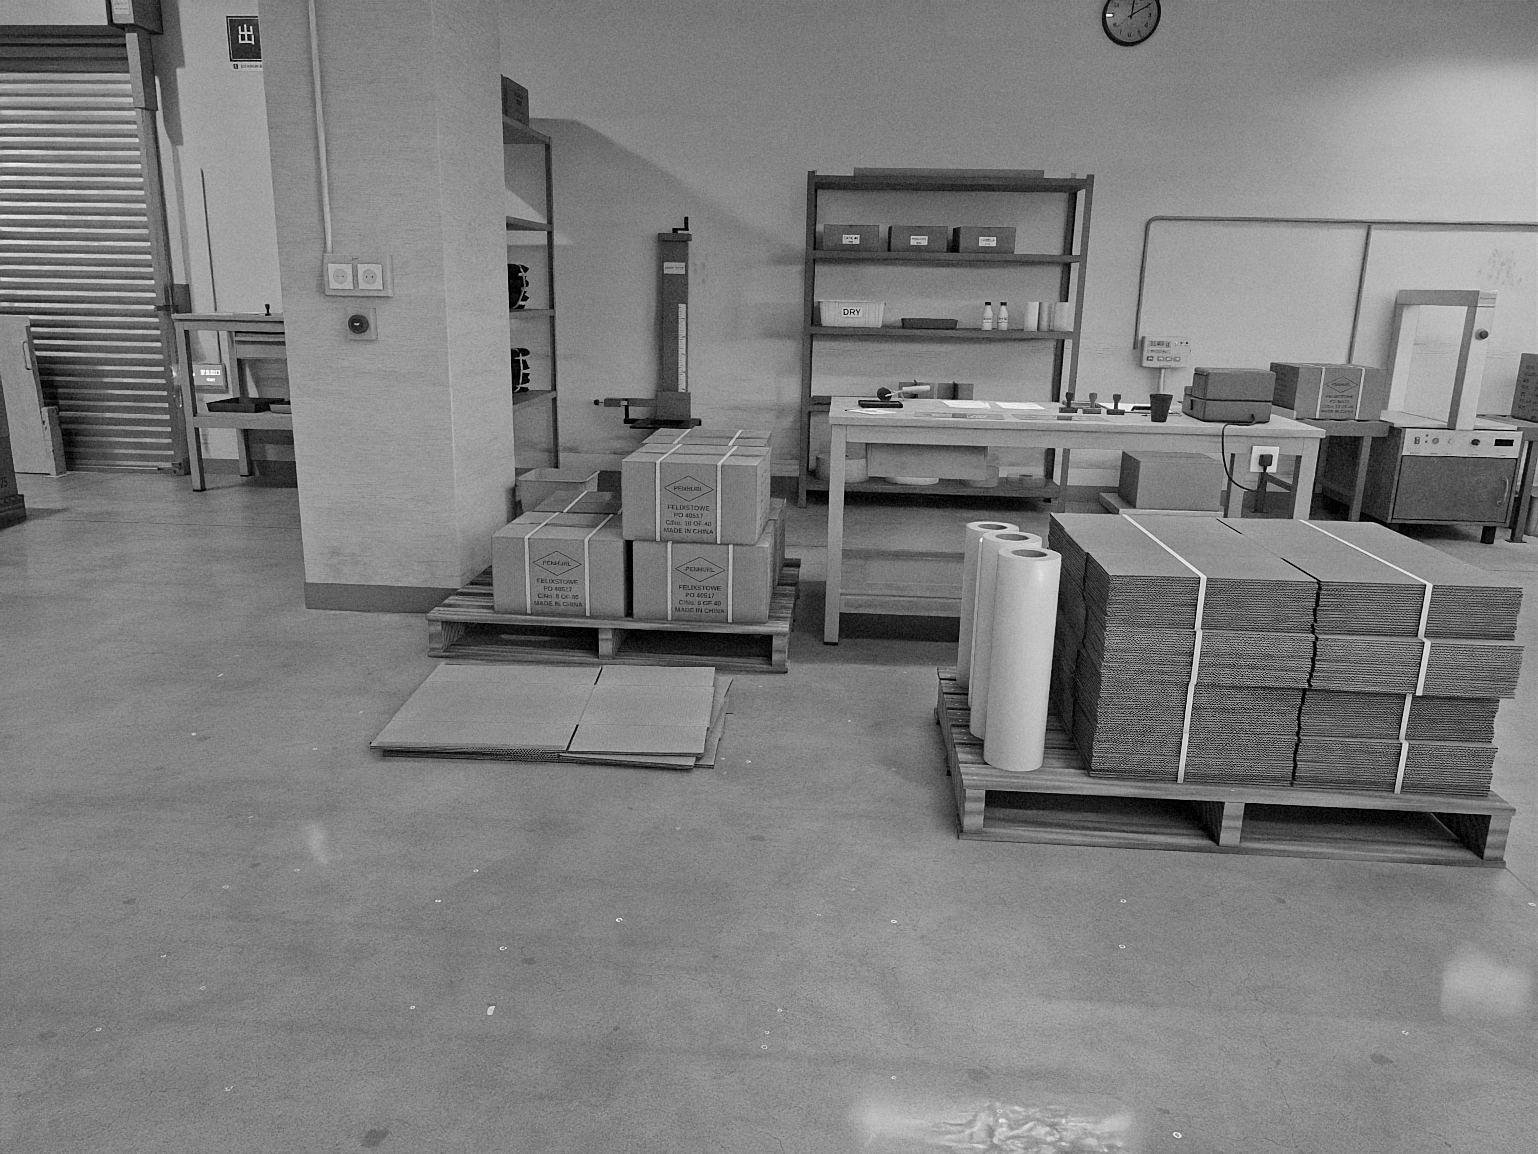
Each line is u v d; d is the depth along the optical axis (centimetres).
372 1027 190.6
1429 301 595.4
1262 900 235.8
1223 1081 181.4
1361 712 252.1
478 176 425.0
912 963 211.6
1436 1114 174.9
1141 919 227.8
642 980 204.9
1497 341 634.6
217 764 291.6
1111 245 637.9
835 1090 177.8
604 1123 169.9
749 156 641.2
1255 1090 179.5
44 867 239.5
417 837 255.6
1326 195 622.6
